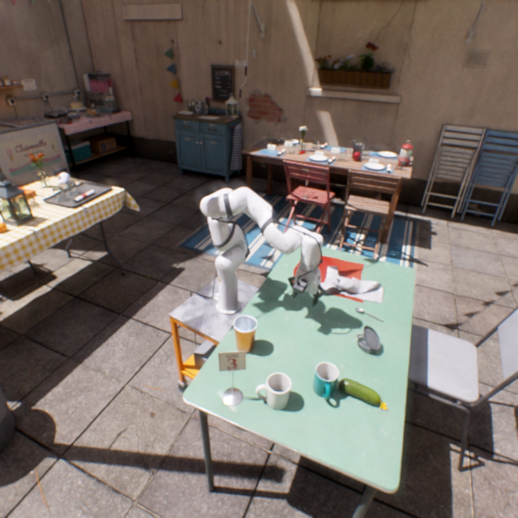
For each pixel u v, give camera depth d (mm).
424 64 3649
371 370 1231
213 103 4863
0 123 4204
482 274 3098
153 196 4432
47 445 1671
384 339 1365
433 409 1913
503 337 1518
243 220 3888
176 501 1486
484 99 3587
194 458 1647
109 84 5143
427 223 3980
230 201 1245
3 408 1615
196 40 4515
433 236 3705
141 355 2184
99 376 2034
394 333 1395
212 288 1817
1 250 1858
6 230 2020
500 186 3818
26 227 2059
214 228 1440
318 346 1324
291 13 3917
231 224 1538
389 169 3153
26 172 4211
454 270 3141
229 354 1008
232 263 1508
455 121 3791
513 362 1352
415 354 1661
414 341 1735
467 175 3886
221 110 4849
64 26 4778
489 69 3447
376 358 1280
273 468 1620
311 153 3655
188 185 4804
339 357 1280
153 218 3880
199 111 4652
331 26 3822
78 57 5101
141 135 5664
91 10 4911
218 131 4552
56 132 4450
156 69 4960
